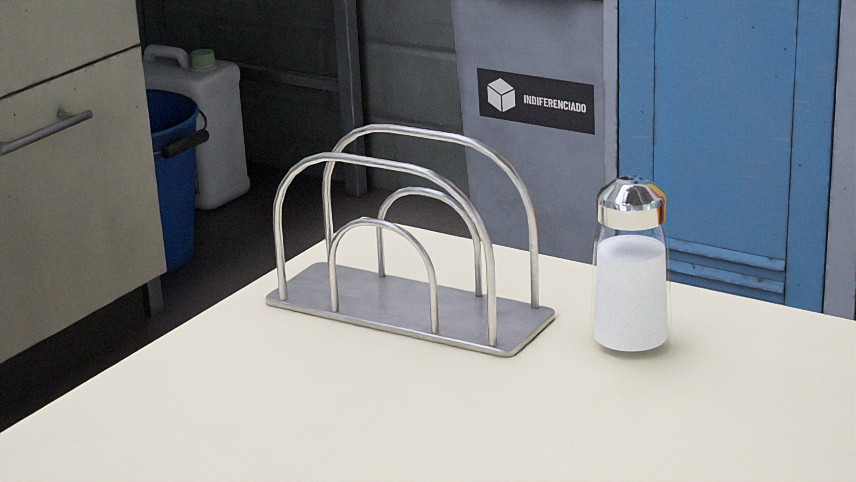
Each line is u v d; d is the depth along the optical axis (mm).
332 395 775
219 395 780
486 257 788
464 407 759
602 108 2271
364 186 3021
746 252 2049
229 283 2689
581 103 2285
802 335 811
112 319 2491
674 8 1983
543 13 2262
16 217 2200
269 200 3024
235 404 771
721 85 1985
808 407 745
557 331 827
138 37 2338
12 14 2127
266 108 3140
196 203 2985
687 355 797
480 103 2382
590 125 2292
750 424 733
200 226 2922
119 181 2360
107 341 2491
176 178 2676
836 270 1987
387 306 854
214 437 743
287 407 766
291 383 788
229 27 3118
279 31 3053
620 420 742
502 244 2465
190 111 2765
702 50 1982
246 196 3048
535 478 699
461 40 2357
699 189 2054
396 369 797
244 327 847
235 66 2963
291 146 3139
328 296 868
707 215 2061
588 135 2302
